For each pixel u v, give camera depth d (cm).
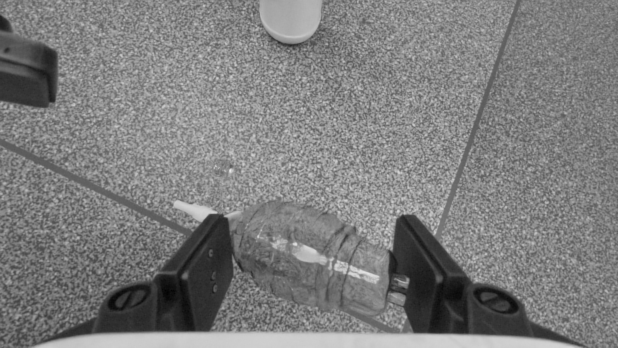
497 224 23.9
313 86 24.8
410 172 24.1
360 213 22.9
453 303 7.1
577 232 24.5
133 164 21.8
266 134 23.4
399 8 27.6
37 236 20.1
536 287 23.1
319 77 25.1
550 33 28.9
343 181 23.3
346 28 26.5
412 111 25.3
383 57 26.2
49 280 19.6
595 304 23.3
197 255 8.1
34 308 19.1
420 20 27.6
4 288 19.2
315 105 24.5
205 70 24.1
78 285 19.7
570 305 23.1
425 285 8.0
